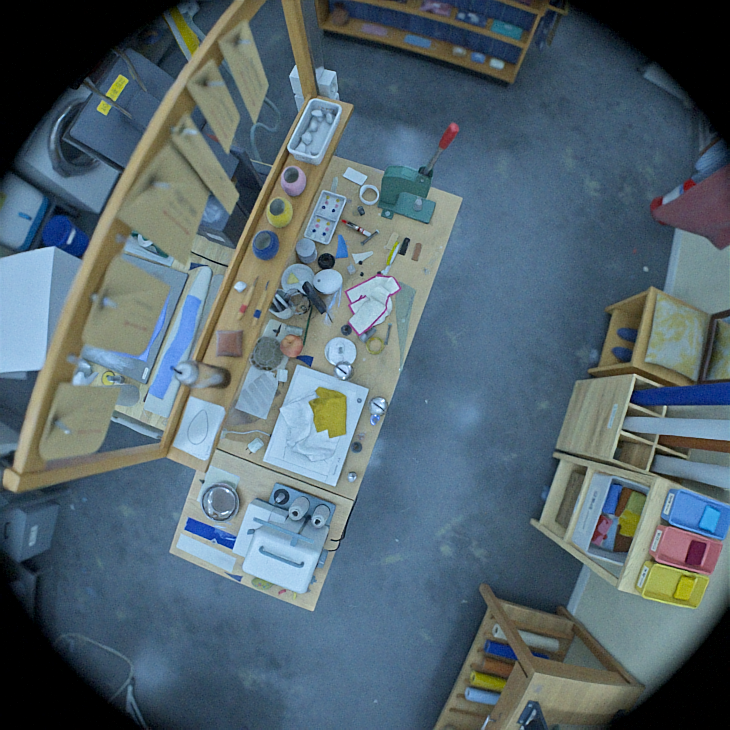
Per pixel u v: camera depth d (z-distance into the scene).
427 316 2.142
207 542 1.328
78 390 0.588
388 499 2.065
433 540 2.048
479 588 2.017
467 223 2.185
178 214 0.687
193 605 2.016
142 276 0.638
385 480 2.073
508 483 2.071
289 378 1.313
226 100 0.677
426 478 2.074
